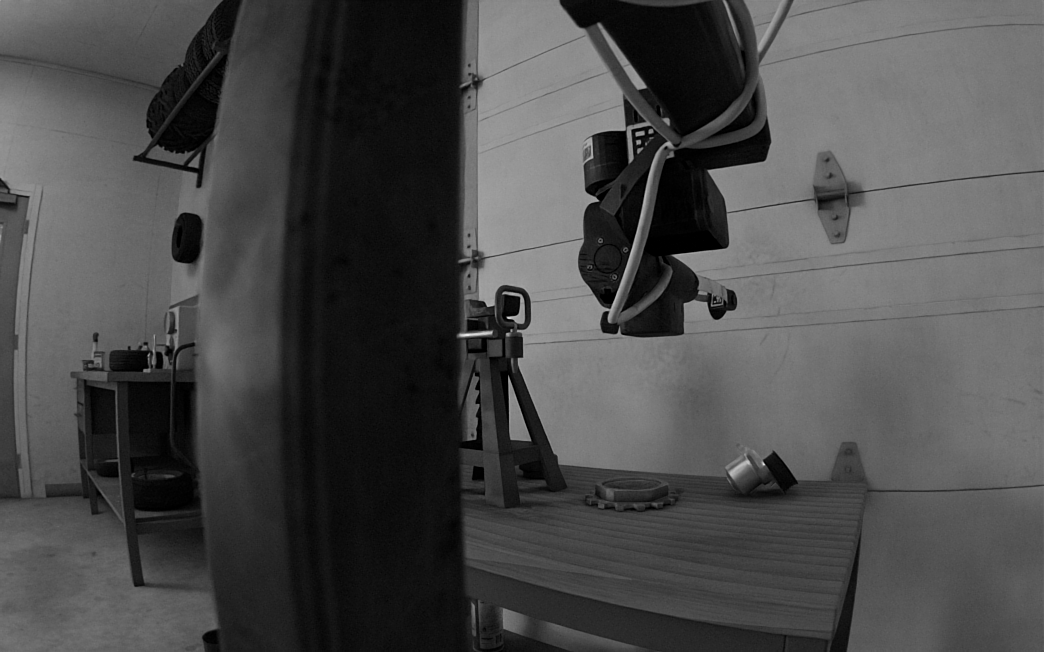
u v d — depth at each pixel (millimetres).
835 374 840
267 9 83
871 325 803
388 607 75
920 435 736
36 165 2585
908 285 763
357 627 70
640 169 303
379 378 79
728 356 968
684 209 286
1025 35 572
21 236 2528
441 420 91
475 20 1459
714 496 691
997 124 644
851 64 817
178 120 2472
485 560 526
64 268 2787
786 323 899
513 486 714
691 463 1001
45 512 2237
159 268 3354
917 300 752
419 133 90
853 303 825
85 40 2478
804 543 460
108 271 3047
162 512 1810
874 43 785
